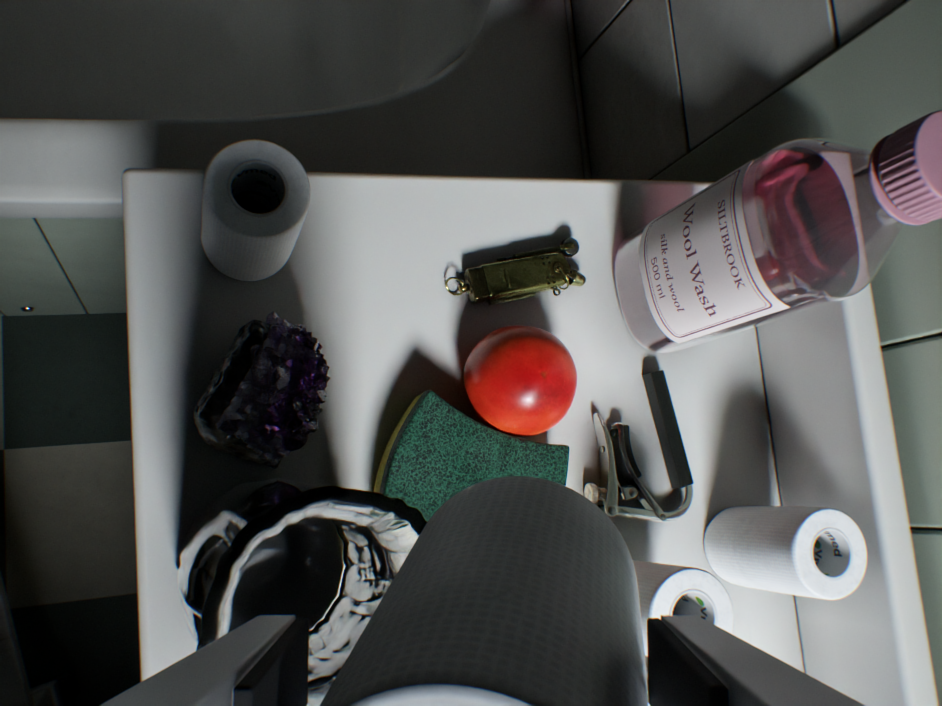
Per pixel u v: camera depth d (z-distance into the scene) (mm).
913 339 435
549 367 406
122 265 864
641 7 673
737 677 87
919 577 435
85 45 1049
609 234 488
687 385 487
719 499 482
